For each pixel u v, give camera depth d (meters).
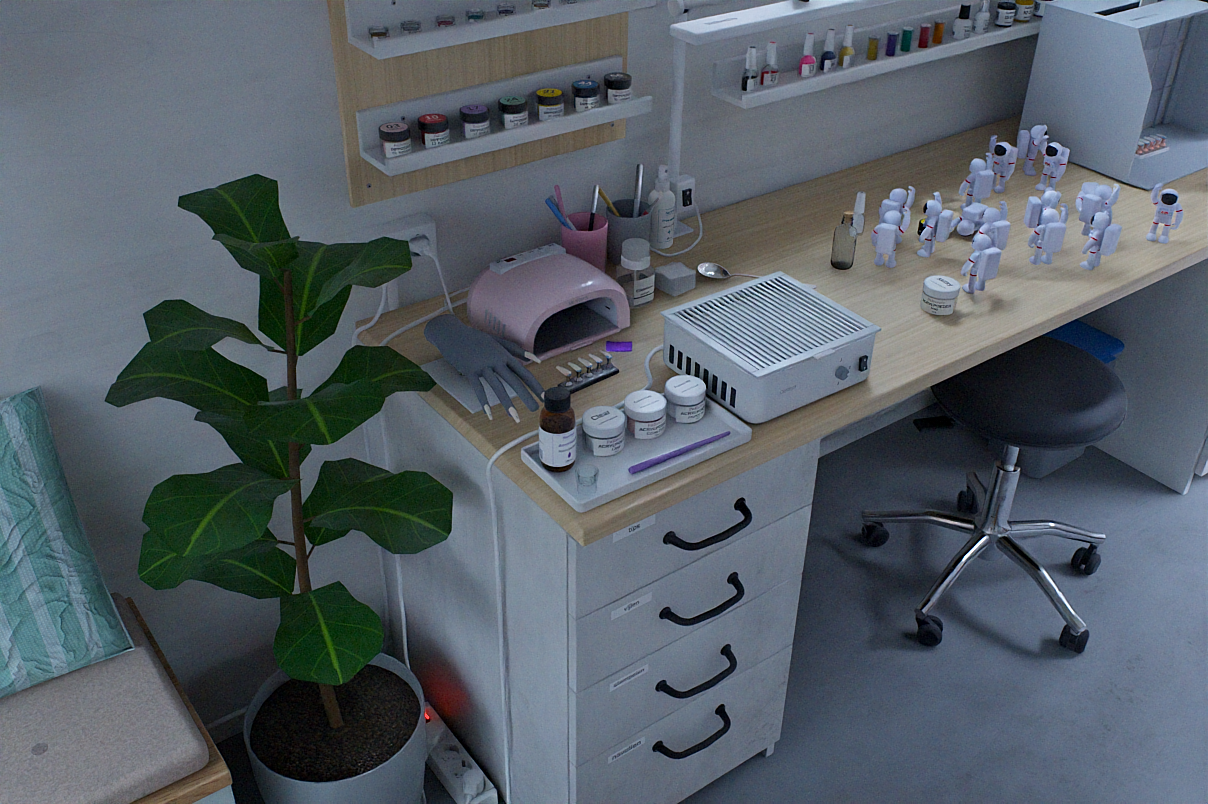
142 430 1.785
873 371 1.796
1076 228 2.226
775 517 1.758
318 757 1.827
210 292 1.748
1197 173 2.455
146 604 1.932
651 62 2.044
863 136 2.466
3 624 1.573
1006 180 2.413
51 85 1.490
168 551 1.621
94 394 1.713
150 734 1.594
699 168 2.227
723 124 2.212
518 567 1.680
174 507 1.471
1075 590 2.510
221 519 1.455
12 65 1.454
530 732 1.846
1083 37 2.376
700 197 2.263
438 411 1.739
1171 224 2.245
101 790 1.521
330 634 1.606
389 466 1.922
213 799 1.630
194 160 1.643
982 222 2.177
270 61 1.644
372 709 1.908
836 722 2.203
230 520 1.451
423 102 1.787
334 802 1.780
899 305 1.969
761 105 2.248
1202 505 2.757
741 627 1.842
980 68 2.596
